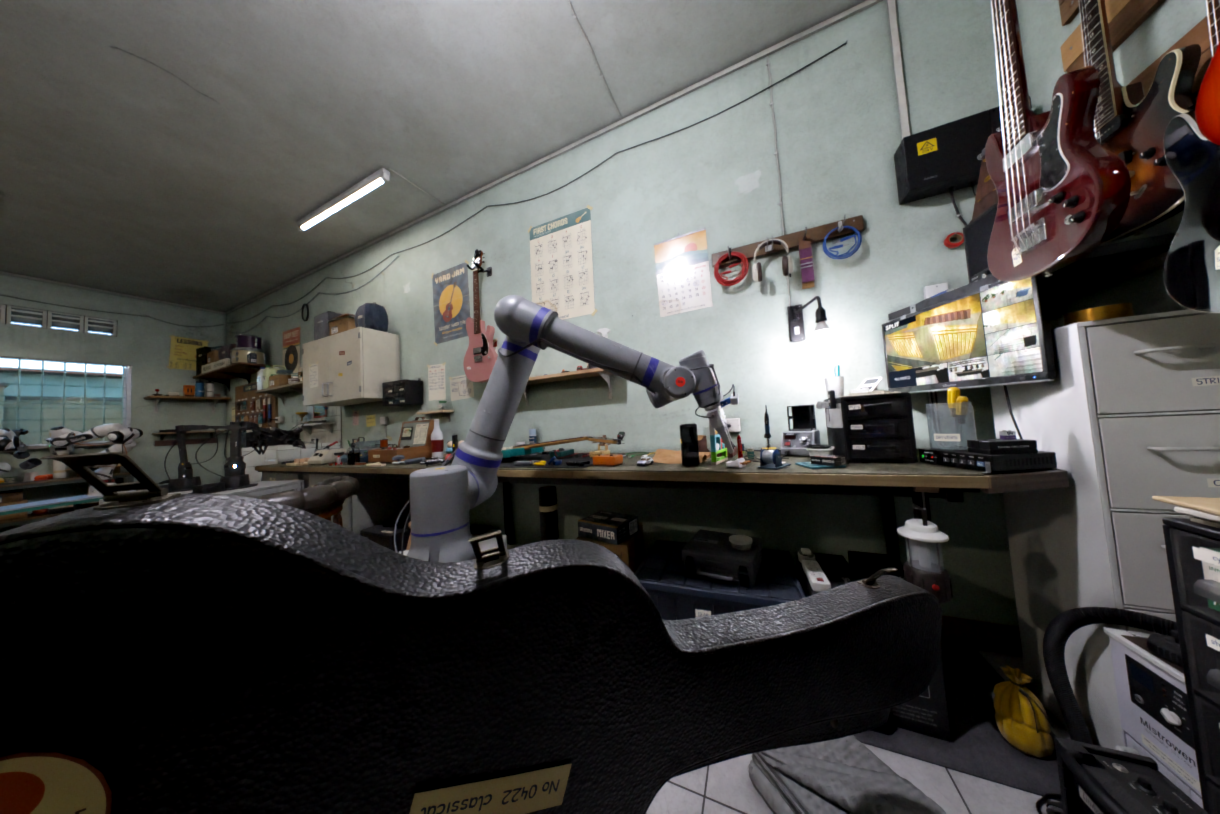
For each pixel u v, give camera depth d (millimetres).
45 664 165
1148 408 753
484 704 243
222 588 191
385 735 219
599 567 284
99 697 172
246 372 3974
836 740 840
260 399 3903
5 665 161
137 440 3740
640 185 1897
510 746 251
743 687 346
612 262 1964
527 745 256
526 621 257
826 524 1475
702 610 1148
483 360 2213
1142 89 827
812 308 1516
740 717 346
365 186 2302
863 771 760
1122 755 600
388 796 220
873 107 1434
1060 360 854
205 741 186
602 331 1839
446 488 907
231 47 1470
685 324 1767
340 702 210
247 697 193
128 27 1378
